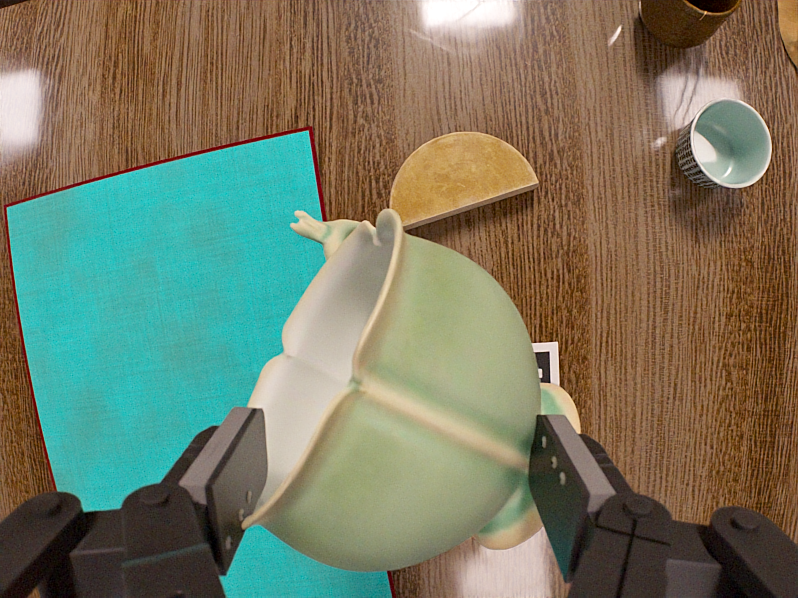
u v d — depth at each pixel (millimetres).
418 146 479
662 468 480
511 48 471
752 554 70
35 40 491
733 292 471
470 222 479
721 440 477
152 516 77
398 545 107
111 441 499
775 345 471
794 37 447
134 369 495
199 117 486
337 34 478
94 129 492
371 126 480
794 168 463
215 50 483
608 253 475
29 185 497
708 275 471
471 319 113
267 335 488
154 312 492
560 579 489
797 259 467
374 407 102
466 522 112
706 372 475
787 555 69
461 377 106
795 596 61
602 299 477
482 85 474
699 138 457
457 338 109
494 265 480
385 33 476
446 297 114
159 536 73
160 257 490
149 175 487
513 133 475
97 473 502
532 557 489
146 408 496
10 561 62
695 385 476
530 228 477
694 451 478
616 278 476
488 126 475
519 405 115
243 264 486
